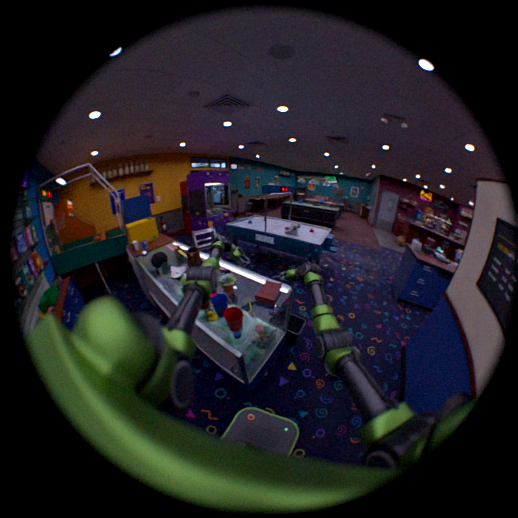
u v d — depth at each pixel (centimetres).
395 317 169.3
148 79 40.3
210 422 72.8
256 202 737.4
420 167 222.7
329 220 532.9
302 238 228.3
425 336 84.4
